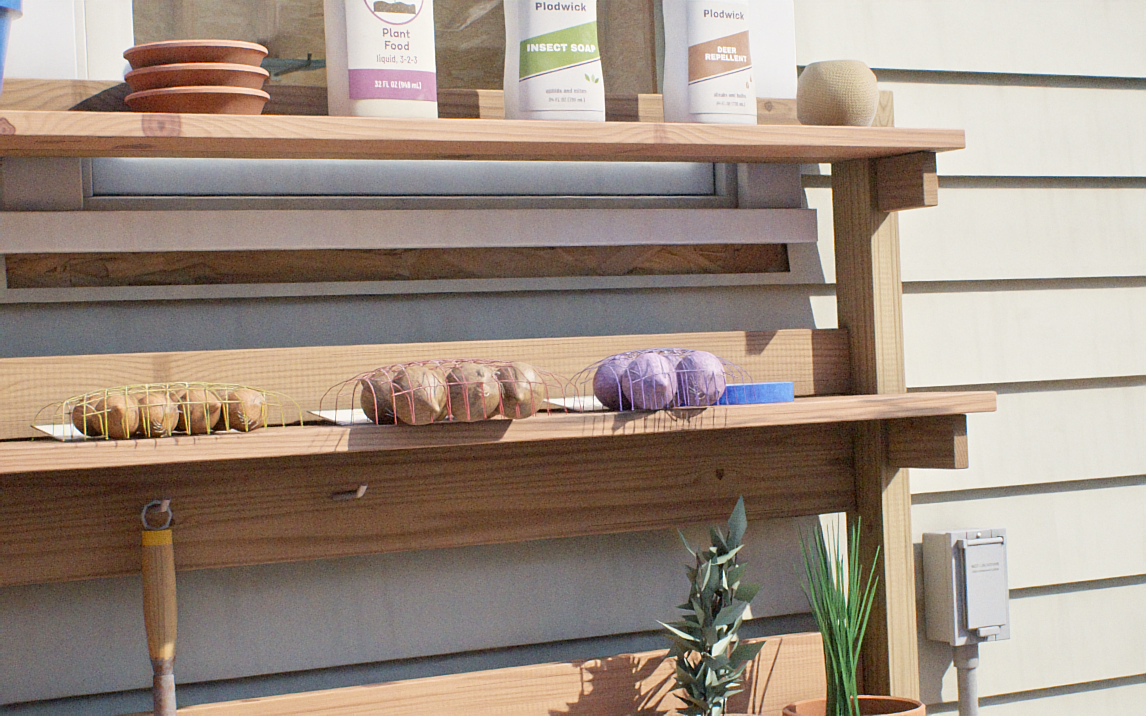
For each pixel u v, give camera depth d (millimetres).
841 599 2230
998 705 2488
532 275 2204
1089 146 2557
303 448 1833
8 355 1936
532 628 2184
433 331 2142
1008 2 2506
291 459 2008
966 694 2410
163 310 2011
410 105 1960
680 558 2277
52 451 1728
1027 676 2497
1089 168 2552
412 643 2119
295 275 2079
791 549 2346
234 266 2049
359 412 2001
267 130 1853
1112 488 2577
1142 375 2605
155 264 2011
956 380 2451
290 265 2076
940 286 2456
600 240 2190
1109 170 2567
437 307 2148
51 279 1963
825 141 2138
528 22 2024
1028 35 2515
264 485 1994
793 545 2348
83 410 1790
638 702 2186
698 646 2149
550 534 2140
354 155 2021
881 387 2287
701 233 2249
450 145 1969
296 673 2071
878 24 2410
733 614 2131
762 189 2302
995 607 2392
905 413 2144
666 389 1979
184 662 2006
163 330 2009
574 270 2228
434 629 2132
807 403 2087
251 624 2042
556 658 2207
